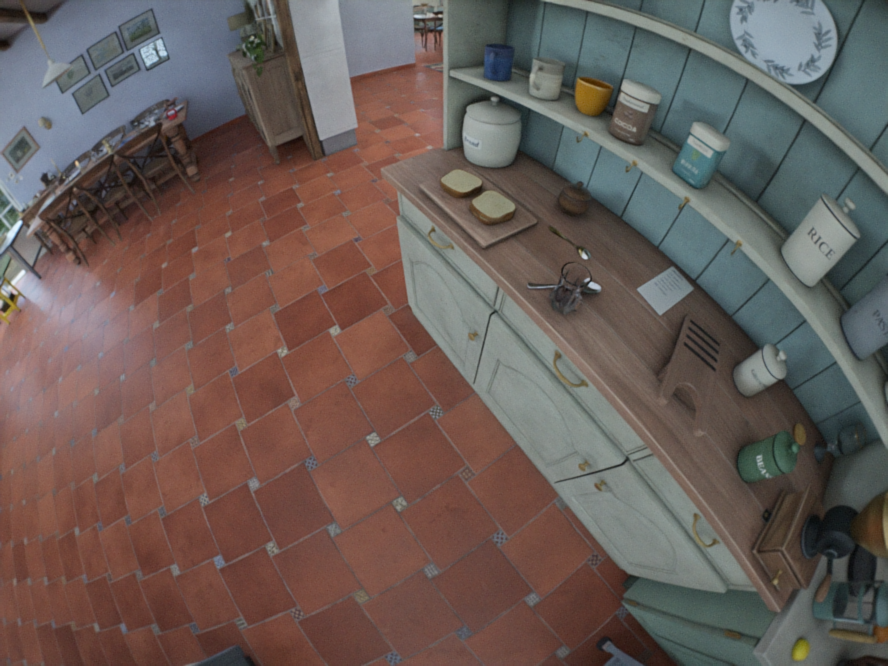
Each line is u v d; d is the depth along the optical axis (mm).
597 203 901
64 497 1009
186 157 2436
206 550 1058
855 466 314
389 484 1291
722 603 463
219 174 2738
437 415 1461
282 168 2670
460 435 1409
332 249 2042
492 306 943
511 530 1177
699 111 490
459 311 1135
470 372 1366
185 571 979
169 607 845
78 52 1301
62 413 1323
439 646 904
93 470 1162
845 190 267
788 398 534
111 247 2260
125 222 2472
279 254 2036
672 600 655
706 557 524
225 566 1031
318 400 1497
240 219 2278
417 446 1383
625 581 995
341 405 1485
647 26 333
